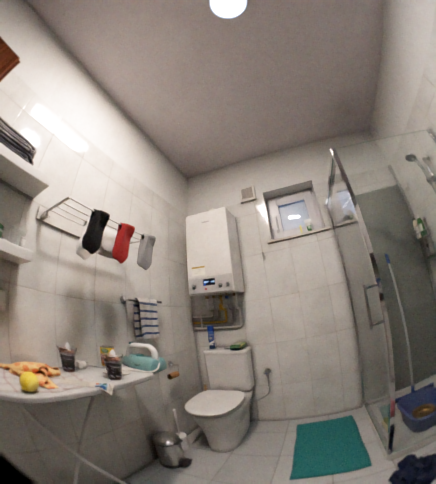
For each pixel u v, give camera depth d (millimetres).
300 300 1597
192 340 1639
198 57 1216
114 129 1357
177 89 1429
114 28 857
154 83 1335
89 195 1050
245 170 2283
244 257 1897
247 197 2105
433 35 562
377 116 1715
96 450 348
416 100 1029
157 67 1220
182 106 1585
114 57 1048
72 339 656
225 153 2200
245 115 1772
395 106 1334
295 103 1691
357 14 906
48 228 732
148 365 725
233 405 947
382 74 1311
